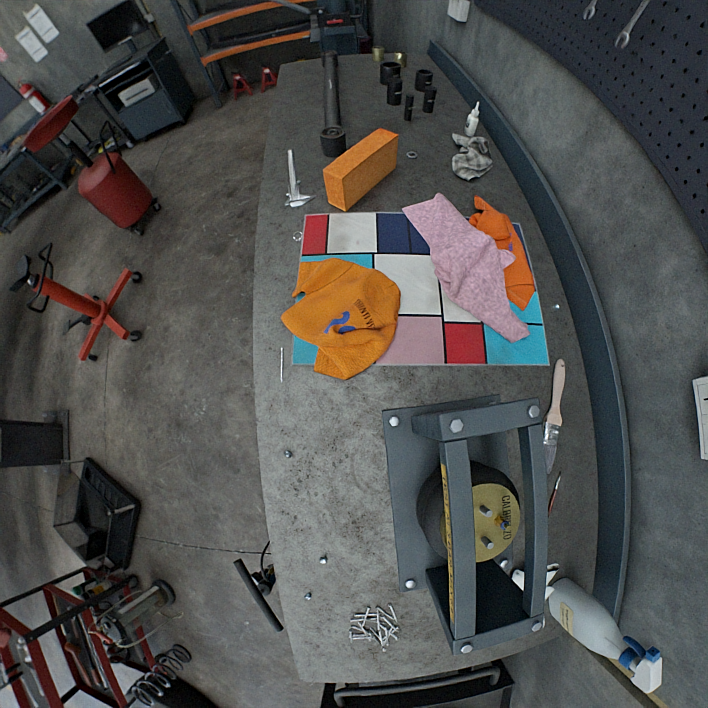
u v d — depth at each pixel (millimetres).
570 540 393
